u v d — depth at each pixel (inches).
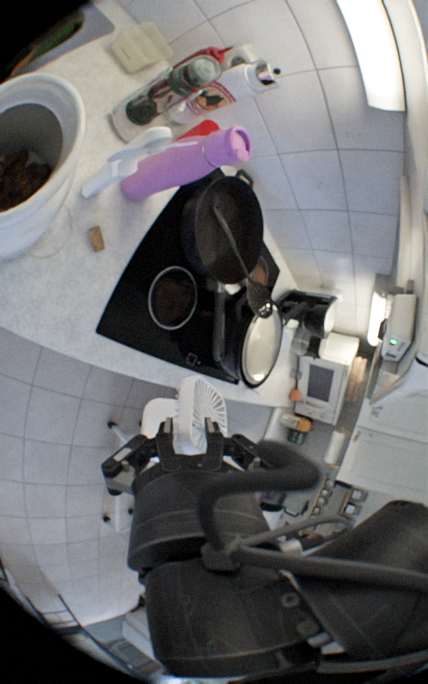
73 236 10.35
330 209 24.21
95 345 13.59
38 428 28.34
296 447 69.33
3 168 3.53
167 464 4.76
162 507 2.75
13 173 4.30
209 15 4.55
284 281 40.41
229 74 8.68
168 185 11.31
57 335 10.72
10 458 19.85
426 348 5.77
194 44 7.55
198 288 22.17
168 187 11.66
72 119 3.24
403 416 46.39
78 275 11.44
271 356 30.97
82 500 36.14
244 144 9.17
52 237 9.01
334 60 8.03
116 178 7.98
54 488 29.09
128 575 44.14
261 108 14.17
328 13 3.84
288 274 41.34
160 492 3.14
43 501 24.81
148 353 18.14
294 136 16.43
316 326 34.89
